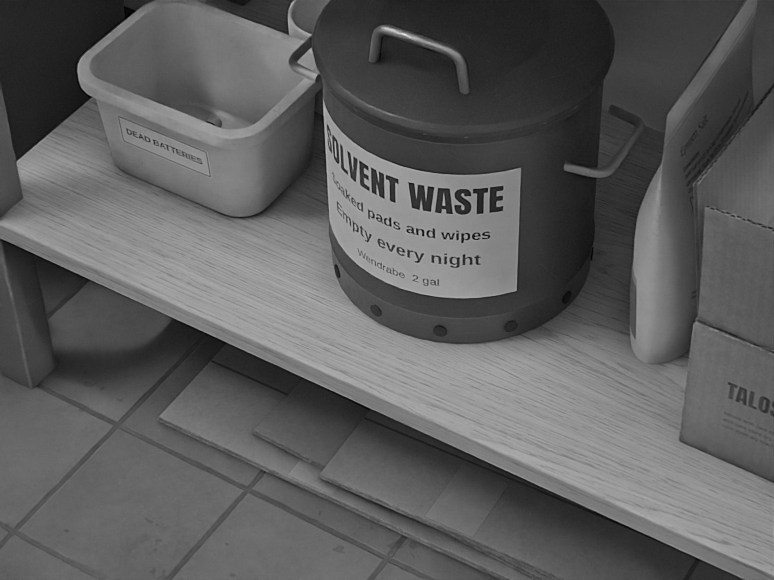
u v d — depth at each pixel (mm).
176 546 1714
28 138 1953
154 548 1713
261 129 1615
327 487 1750
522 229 1503
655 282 1493
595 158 1542
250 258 1662
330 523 1730
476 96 1433
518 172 1459
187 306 1620
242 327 1601
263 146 1647
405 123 1423
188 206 1713
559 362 1565
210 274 1648
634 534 1683
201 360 1881
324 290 1631
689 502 1456
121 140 1712
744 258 1327
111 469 1781
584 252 1595
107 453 1796
